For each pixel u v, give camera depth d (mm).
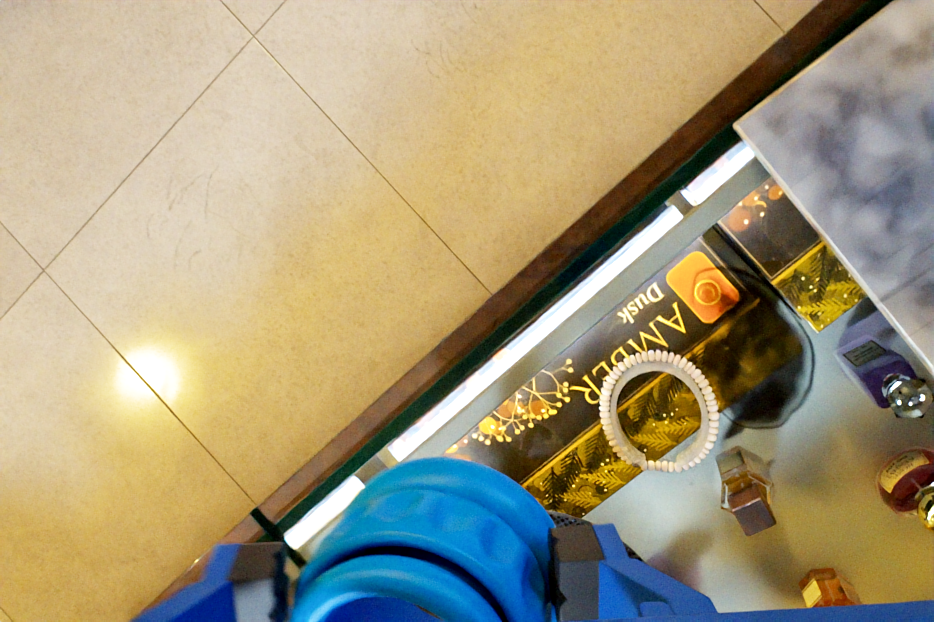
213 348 1528
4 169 1558
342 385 1487
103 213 1531
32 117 1530
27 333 1603
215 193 1480
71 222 1547
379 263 1438
